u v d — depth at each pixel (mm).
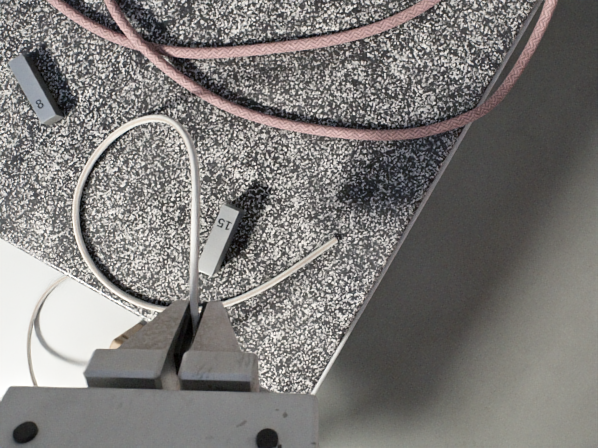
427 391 1243
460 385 1238
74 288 343
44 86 256
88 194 262
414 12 242
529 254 1209
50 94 258
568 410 1227
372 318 1239
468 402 1239
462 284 1222
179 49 249
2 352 349
